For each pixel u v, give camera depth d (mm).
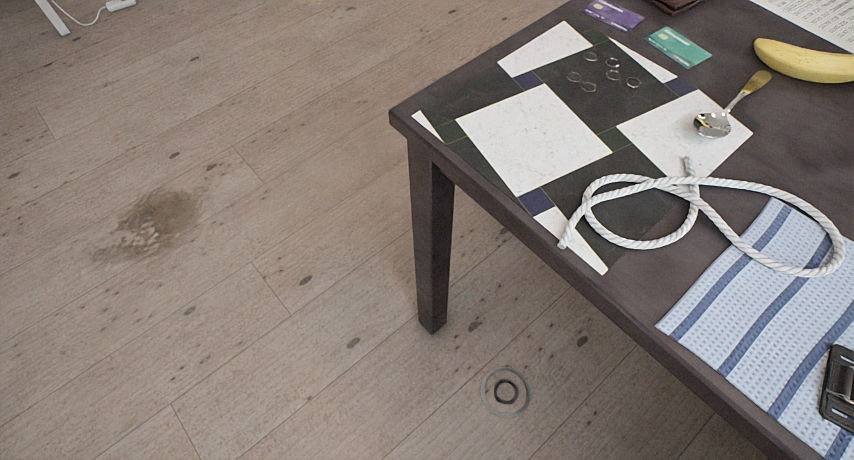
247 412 1177
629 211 568
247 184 1563
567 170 603
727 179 592
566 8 789
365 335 1278
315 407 1180
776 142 622
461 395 1188
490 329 1279
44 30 2034
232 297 1345
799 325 488
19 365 1253
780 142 622
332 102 1761
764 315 495
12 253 1439
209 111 1750
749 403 449
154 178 1585
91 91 1823
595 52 726
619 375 1206
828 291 508
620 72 700
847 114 646
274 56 1911
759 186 574
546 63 714
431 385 1203
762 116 648
